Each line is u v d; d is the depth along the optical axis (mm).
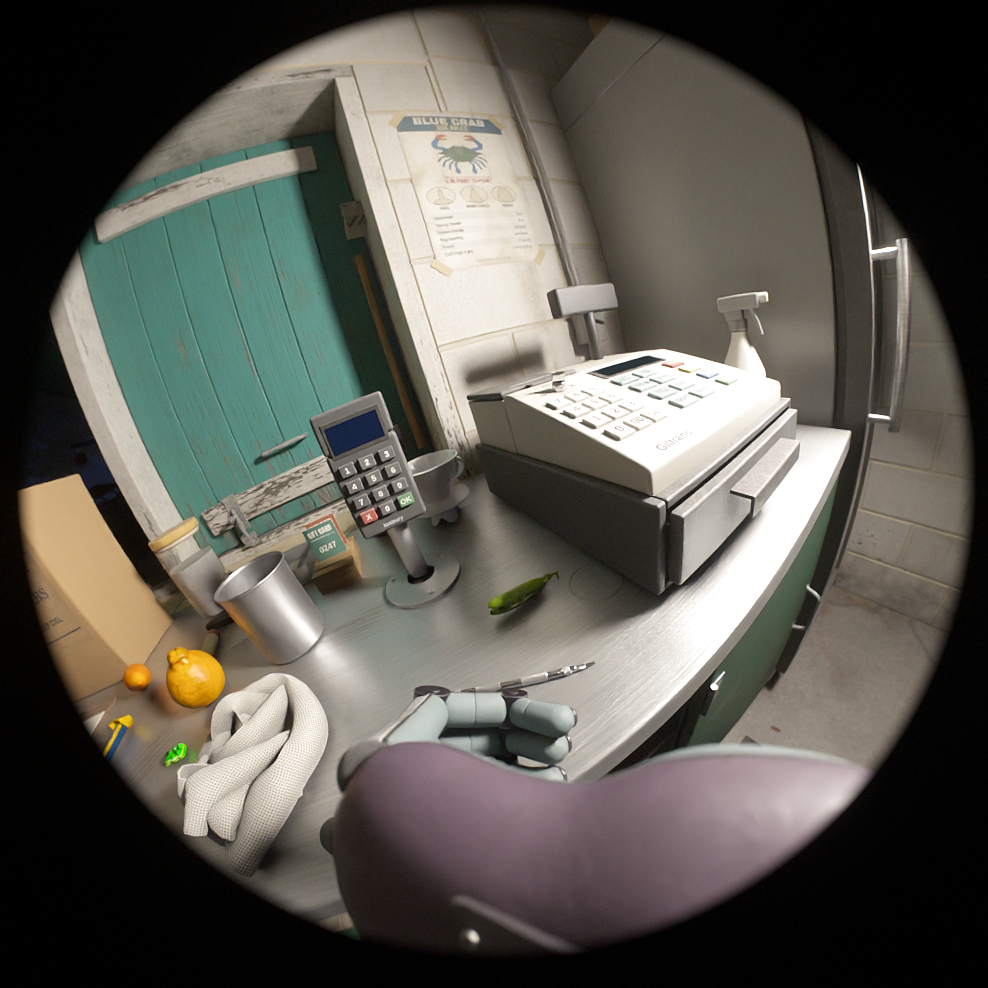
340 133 460
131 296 401
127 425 451
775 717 616
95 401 366
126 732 191
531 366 720
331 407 697
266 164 442
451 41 390
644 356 448
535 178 598
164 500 527
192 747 184
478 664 250
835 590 861
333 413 285
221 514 608
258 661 300
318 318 629
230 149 396
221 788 123
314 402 676
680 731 330
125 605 330
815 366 402
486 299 633
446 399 653
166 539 357
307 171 499
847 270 283
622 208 593
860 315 296
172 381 502
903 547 603
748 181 339
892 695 455
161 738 190
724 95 269
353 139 411
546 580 310
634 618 245
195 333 502
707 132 337
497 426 447
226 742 170
